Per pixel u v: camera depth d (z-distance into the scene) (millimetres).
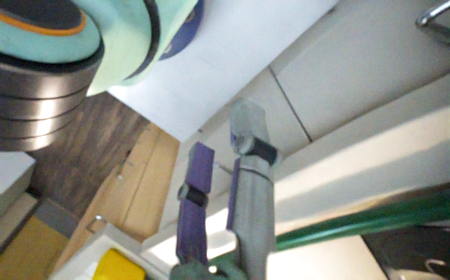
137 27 152
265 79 511
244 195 75
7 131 98
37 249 2266
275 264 347
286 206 281
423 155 201
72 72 89
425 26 226
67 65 90
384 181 223
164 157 825
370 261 279
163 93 433
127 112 1480
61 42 87
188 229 103
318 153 242
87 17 117
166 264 480
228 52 351
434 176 207
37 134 108
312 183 251
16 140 105
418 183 214
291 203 276
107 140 1699
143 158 784
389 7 321
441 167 201
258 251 65
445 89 187
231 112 119
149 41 182
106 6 132
